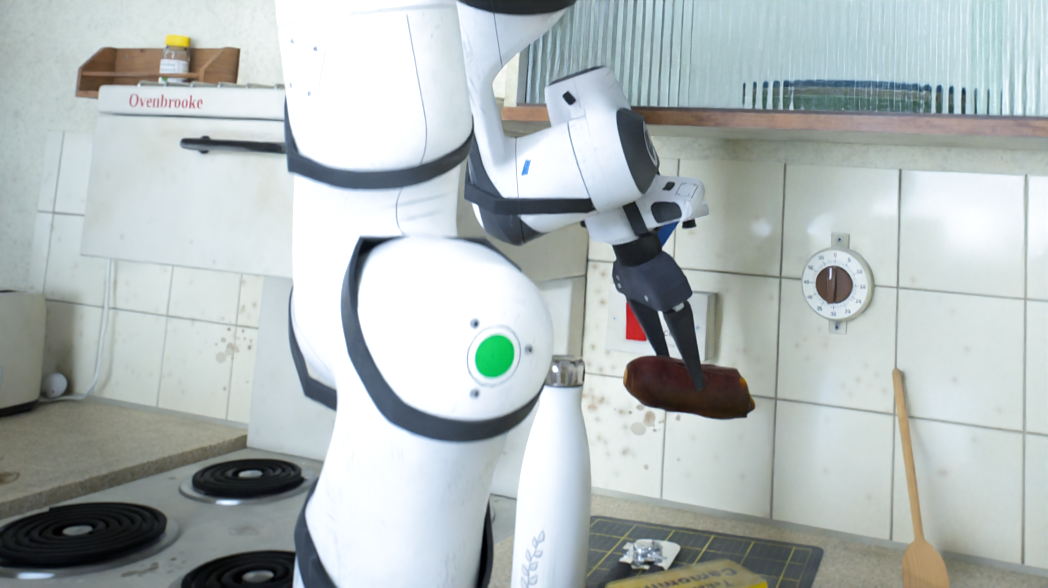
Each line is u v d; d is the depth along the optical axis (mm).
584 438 967
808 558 1187
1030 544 1192
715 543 1220
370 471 568
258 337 1591
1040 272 1229
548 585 925
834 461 1288
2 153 1951
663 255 1094
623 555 1166
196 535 1202
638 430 1391
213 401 1670
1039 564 1186
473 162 937
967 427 1236
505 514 1330
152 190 1279
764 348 1342
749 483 1325
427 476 570
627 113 999
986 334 1242
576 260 1418
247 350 1658
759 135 1248
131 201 1289
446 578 594
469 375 537
